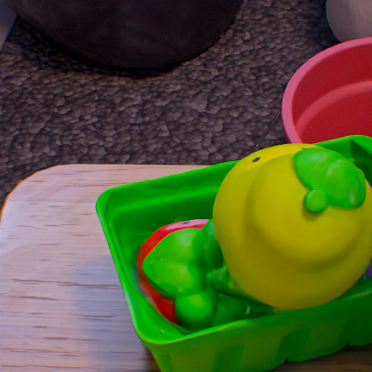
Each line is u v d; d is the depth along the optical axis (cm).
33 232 44.5
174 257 36.0
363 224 32.1
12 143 157.3
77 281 42.6
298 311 34.9
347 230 31.1
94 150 155.7
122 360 39.8
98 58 163.2
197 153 154.6
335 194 30.7
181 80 166.4
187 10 159.2
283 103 122.5
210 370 37.4
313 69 127.7
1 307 41.7
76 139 157.5
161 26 157.9
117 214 39.6
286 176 31.2
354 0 152.2
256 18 177.3
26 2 161.1
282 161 31.8
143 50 159.3
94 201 45.7
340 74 132.3
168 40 159.9
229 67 168.3
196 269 36.0
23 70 169.5
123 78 167.2
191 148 155.3
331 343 38.6
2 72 169.3
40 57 171.7
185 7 158.5
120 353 40.0
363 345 39.9
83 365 39.7
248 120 159.3
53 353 40.1
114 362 39.7
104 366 39.6
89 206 45.5
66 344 40.4
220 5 163.1
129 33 157.1
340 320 37.0
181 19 159.6
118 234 39.7
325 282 32.6
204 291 35.9
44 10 155.6
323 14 177.7
